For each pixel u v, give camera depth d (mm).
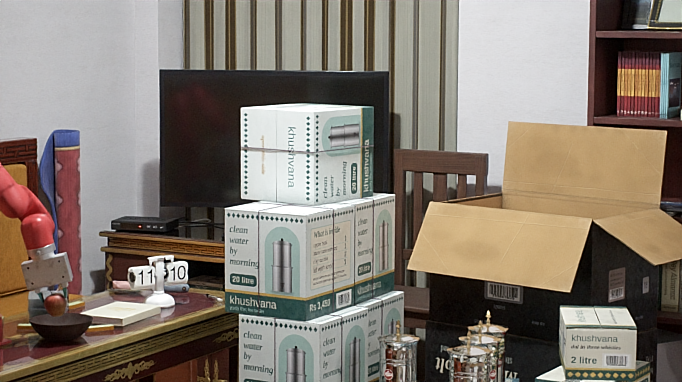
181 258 6096
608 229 4931
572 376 4489
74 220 6114
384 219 4939
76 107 6343
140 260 6212
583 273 4982
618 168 5376
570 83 5874
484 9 6010
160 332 4576
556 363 5065
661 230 5096
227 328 4927
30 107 6091
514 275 5020
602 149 5418
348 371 4655
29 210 4313
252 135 4806
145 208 6724
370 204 4840
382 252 4938
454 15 6100
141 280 4796
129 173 6688
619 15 5671
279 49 6510
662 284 5541
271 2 6517
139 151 6710
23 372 4040
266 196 4793
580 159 5473
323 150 4711
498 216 5161
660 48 5676
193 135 6069
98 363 4353
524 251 5038
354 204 4751
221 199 6091
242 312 4631
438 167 5970
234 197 6087
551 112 5921
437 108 6219
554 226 5013
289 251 4528
